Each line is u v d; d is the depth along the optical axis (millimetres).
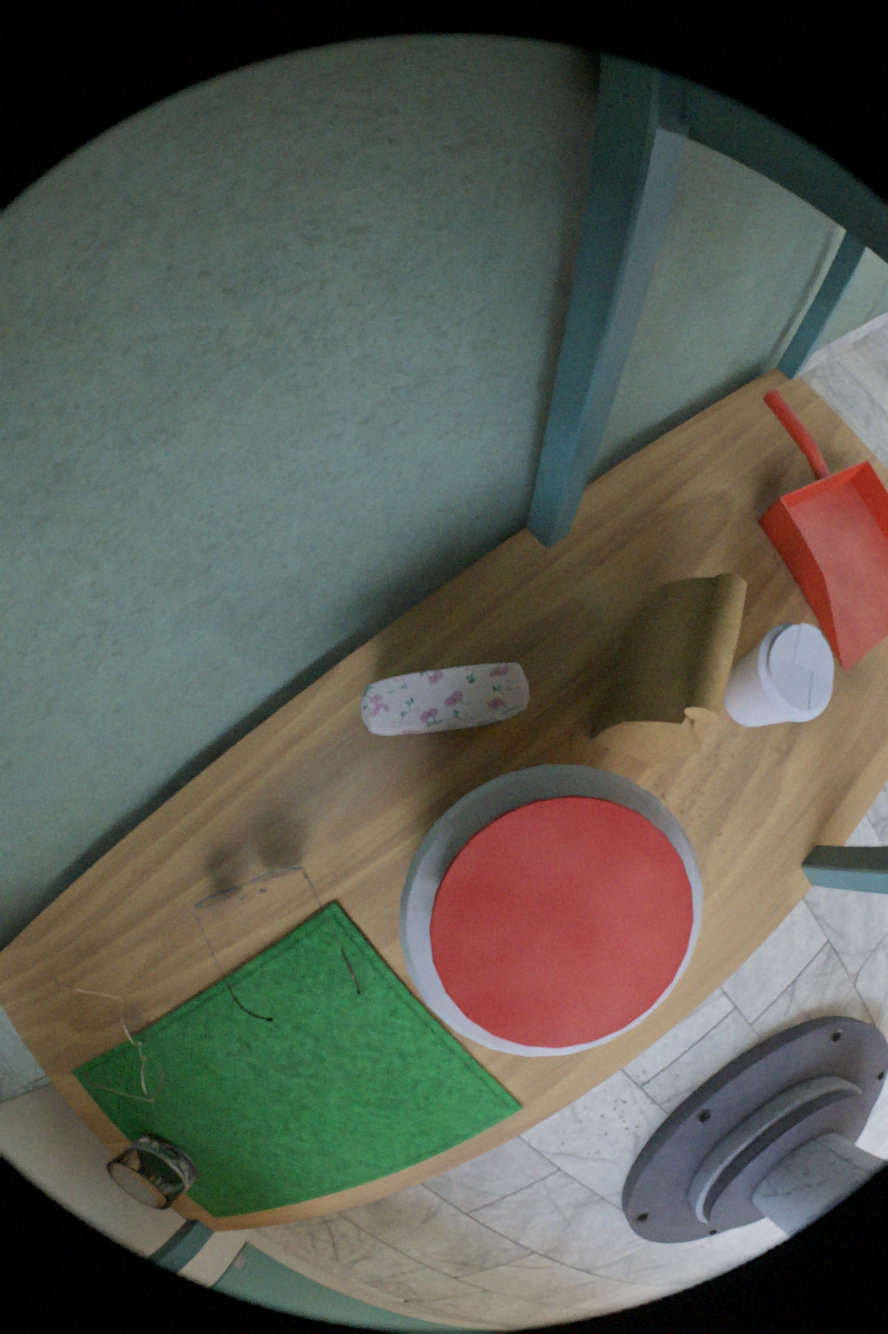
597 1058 426
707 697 323
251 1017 440
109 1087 406
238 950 462
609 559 547
